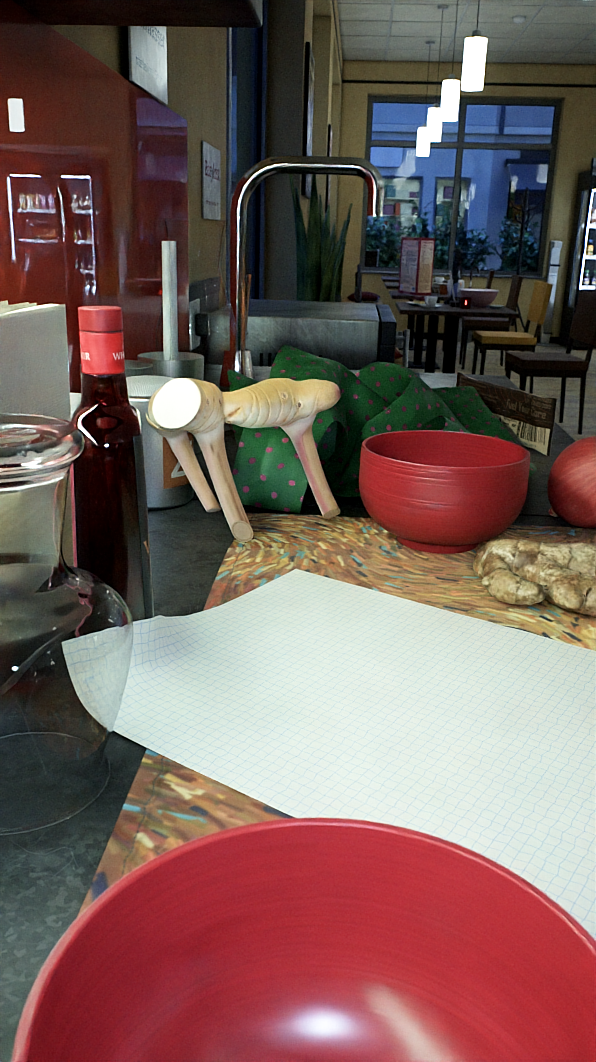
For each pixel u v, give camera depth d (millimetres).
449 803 344
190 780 355
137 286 1119
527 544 551
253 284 4195
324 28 6546
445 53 9342
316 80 6660
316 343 1643
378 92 9896
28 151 734
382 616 514
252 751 375
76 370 890
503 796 350
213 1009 221
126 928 201
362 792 350
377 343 1636
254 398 598
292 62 3943
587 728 401
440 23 8045
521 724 402
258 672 444
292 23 3894
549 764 372
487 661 461
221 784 353
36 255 764
